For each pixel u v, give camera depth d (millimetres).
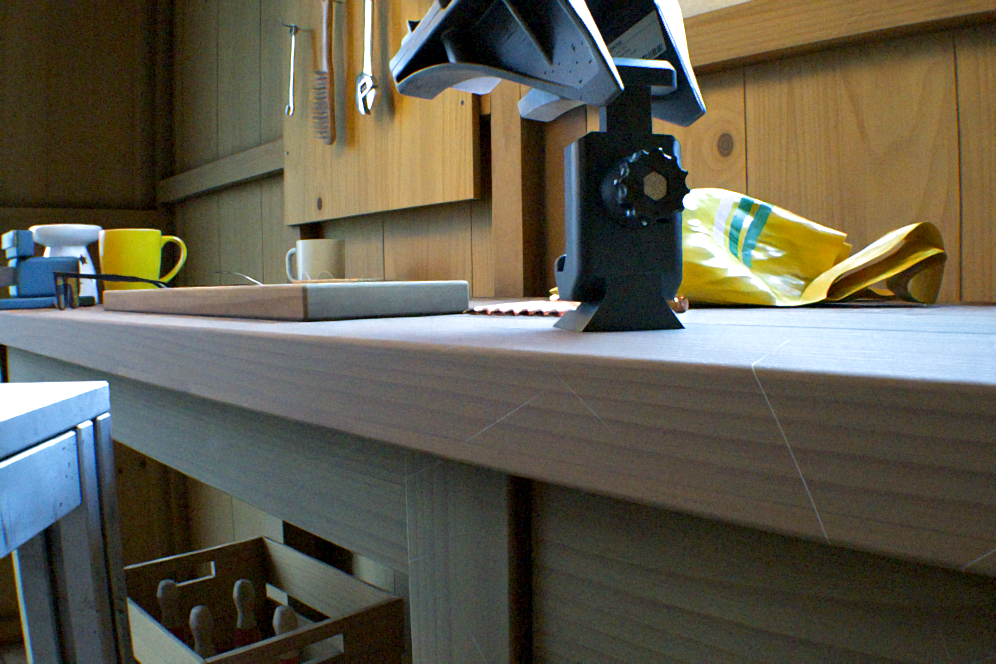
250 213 1755
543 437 232
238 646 1223
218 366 401
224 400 398
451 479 328
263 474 480
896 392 156
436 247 1272
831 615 214
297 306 448
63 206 1941
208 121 1907
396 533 378
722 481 189
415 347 276
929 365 173
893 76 731
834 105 781
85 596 352
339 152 1364
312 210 1442
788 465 175
